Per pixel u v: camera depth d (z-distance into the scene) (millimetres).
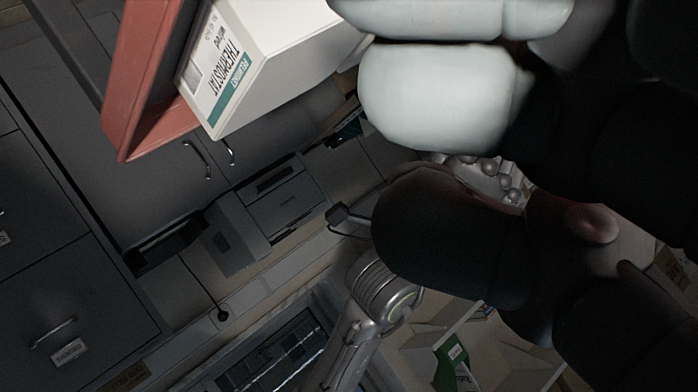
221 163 1917
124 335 1545
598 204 79
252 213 1954
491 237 76
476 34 53
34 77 1729
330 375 760
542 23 50
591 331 71
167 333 1594
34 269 1493
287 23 335
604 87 60
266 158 1993
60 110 1737
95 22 1853
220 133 432
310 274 2493
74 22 431
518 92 65
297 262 2438
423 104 67
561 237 74
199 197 1855
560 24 50
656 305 68
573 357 74
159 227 1776
